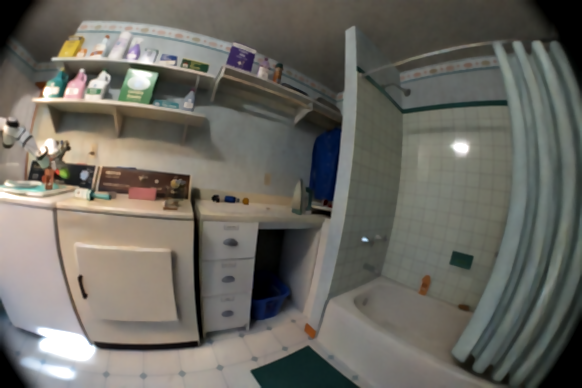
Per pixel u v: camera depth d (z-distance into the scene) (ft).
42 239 1.116
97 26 1.927
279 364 2.715
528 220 0.967
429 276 3.478
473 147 2.831
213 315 3.128
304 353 3.075
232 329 3.607
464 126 2.981
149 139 3.758
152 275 2.150
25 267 0.818
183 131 4.218
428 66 3.581
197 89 4.196
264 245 6.009
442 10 1.621
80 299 1.479
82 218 1.574
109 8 1.668
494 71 1.921
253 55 4.027
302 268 4.883
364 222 3.825
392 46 3.445
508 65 0.801
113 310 1.757
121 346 1.860
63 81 1.603
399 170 4.596
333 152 5.686
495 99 2.123
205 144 4.599
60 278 1.285
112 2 1.535
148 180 3.397
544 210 0.665
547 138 0.570
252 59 4.037
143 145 3.695
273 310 4.564
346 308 3.164
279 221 3.707
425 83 3.780
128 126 3.380
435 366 1.374
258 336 3.531
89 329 1.492
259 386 2.155
